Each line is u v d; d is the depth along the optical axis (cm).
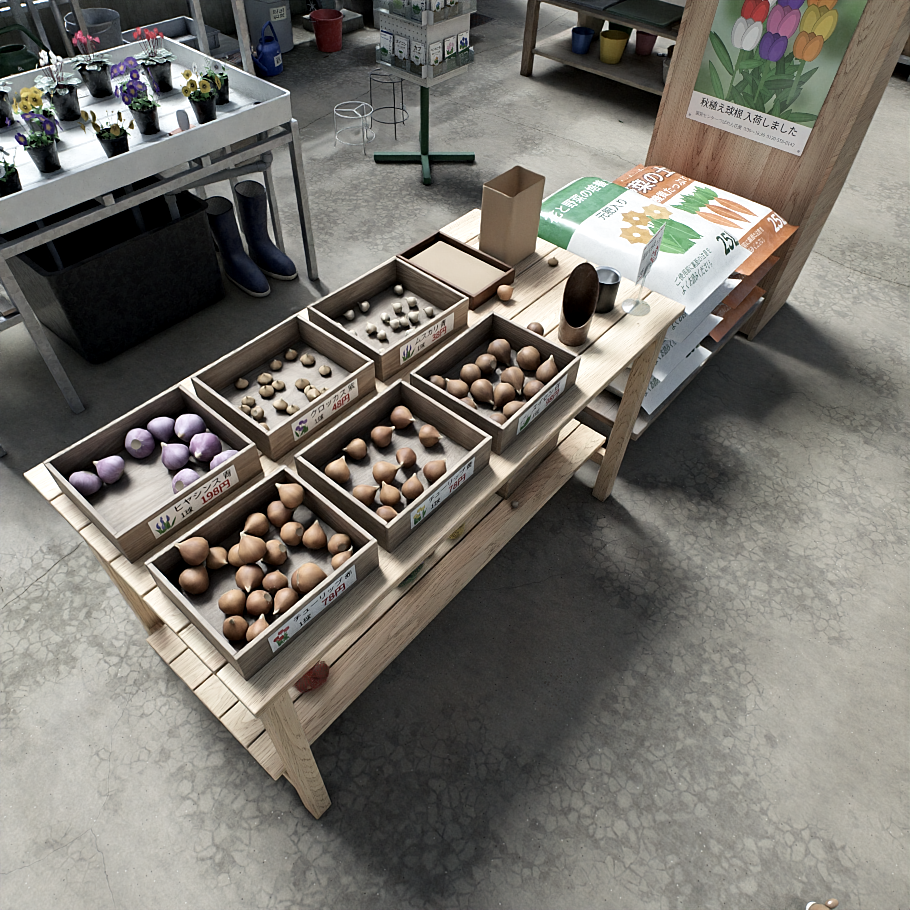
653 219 191.9
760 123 223.8
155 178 261.8
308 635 103.5
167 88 247.8
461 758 163.1
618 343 152.1
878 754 167.3
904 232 331.8
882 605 194.8
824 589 197.6
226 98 242.3
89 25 356.4
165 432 124.4
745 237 212.5
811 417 244.4
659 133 248.3
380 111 401.2
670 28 382.1
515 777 160.7
